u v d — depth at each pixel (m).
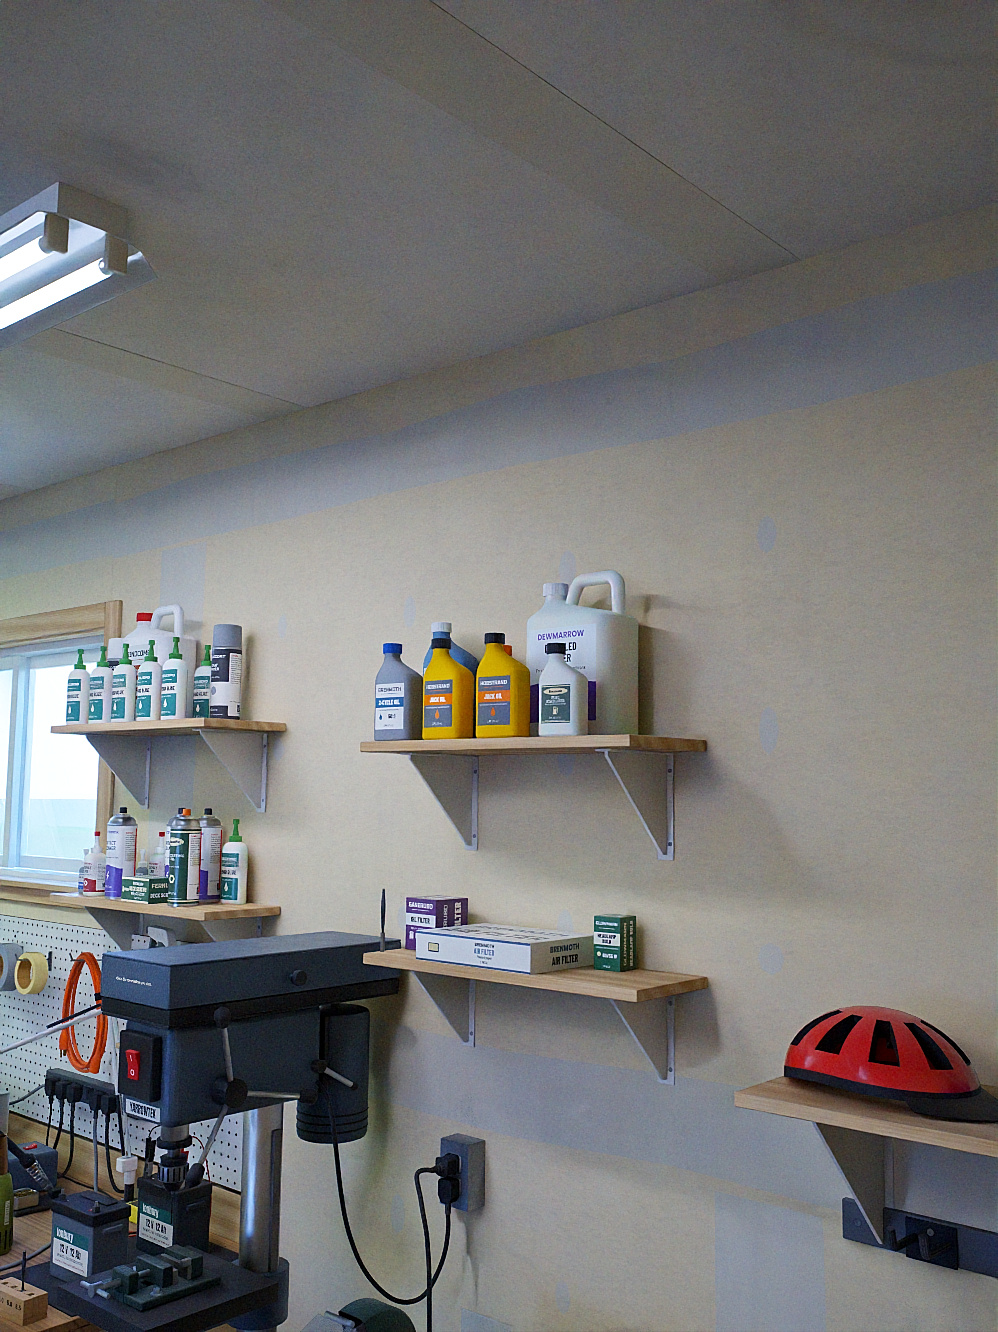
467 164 1.707
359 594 2.622
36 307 1.986
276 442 2.855
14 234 1.826
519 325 2.288
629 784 1.991
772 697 1.961
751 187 1.761
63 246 1.772
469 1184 2.227
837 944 1.853
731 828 1.988
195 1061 2.077
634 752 1.995
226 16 1.387
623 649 2.061
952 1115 1.496
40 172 1.743
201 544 3.014
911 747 1.805
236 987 2.114
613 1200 2.073
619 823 2.132
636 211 1.835
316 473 2.750
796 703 1.932
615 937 2.037
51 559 3.482
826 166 1.700
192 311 2.240
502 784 2.314
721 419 2.068
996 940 1.703
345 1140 2.328
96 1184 2.938
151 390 2.684
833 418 1.933
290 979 2.203
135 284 1.916
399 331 2.325
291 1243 2.584
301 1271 2.557
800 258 1.990
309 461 2.770
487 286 2.115
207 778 2.916
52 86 1.530
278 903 2.707
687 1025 2.010
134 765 3.055
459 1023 2.293
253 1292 2.071
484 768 2.347
